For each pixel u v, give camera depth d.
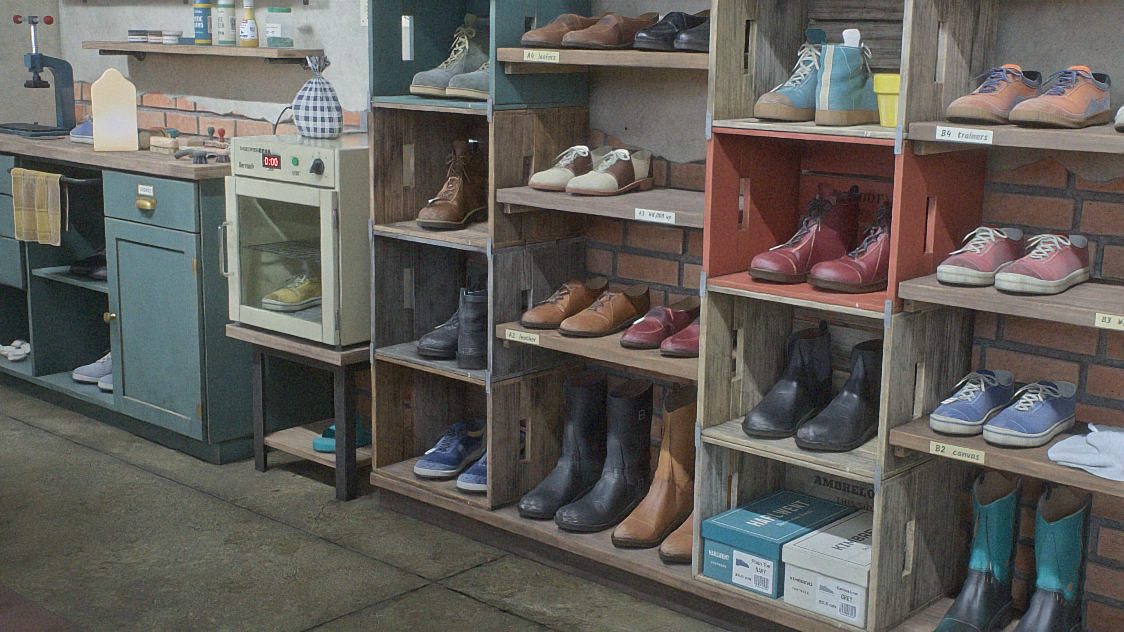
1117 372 2.746
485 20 3.690
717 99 2.852
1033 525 2.904
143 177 4.067
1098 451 2.539
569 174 3.281
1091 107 2.522
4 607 2.049
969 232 2.820
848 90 2.699
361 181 3.652
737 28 2.867
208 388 4.036
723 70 2.853
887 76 2.681
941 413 2.644
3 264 4.701
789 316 3.165
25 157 4.546
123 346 4.283
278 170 3.758
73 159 4.292
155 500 3.803
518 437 3.487
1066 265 2.571
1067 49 2.723
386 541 3.526
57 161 4.416
